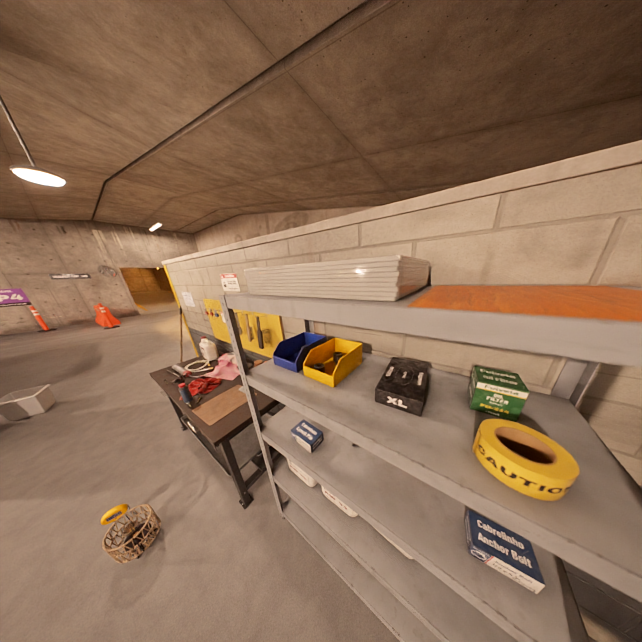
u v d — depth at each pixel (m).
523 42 0.955
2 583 0.921
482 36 0.946
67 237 6.395
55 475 1.434
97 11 0.994
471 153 1.916
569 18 0.851
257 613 0.808
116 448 1.644
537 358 0.545
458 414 0.492
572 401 0.516
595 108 1.284
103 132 2.274
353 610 0.805
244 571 0.925
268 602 0.834
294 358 0.858
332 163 2.394
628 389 0.465
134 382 2.713
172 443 1.670
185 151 2.442
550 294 0.341
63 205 5.166
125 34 1.094
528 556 0.422
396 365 0.660
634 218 0.386
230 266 1.351
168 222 7.370
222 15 0.960
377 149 1.999
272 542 1.021
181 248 9.017
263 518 1.124
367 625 0.770
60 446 1.690
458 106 1.371
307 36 1.018
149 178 3.677
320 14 0.920
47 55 1.273
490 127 1.544
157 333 5.202
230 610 0.818
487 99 1.293
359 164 2.355
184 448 1.615
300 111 1.563
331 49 1.071
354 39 1.011
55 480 1.397
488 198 0.496
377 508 0.557
